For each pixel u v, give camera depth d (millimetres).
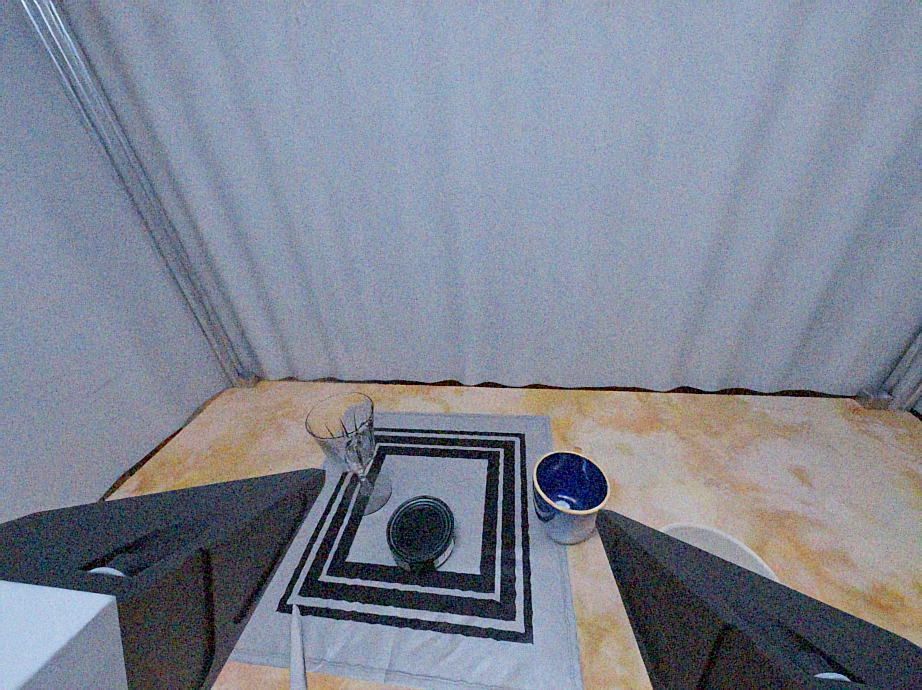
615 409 634
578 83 447
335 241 608
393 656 359
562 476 477
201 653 60
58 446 505
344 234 598
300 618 394
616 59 425
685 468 520
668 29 410
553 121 475
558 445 574
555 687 331
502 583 408
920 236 485
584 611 380
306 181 557
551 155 496
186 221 628
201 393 736
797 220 493
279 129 521
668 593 70
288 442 626
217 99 512
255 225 604
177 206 616
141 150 571
